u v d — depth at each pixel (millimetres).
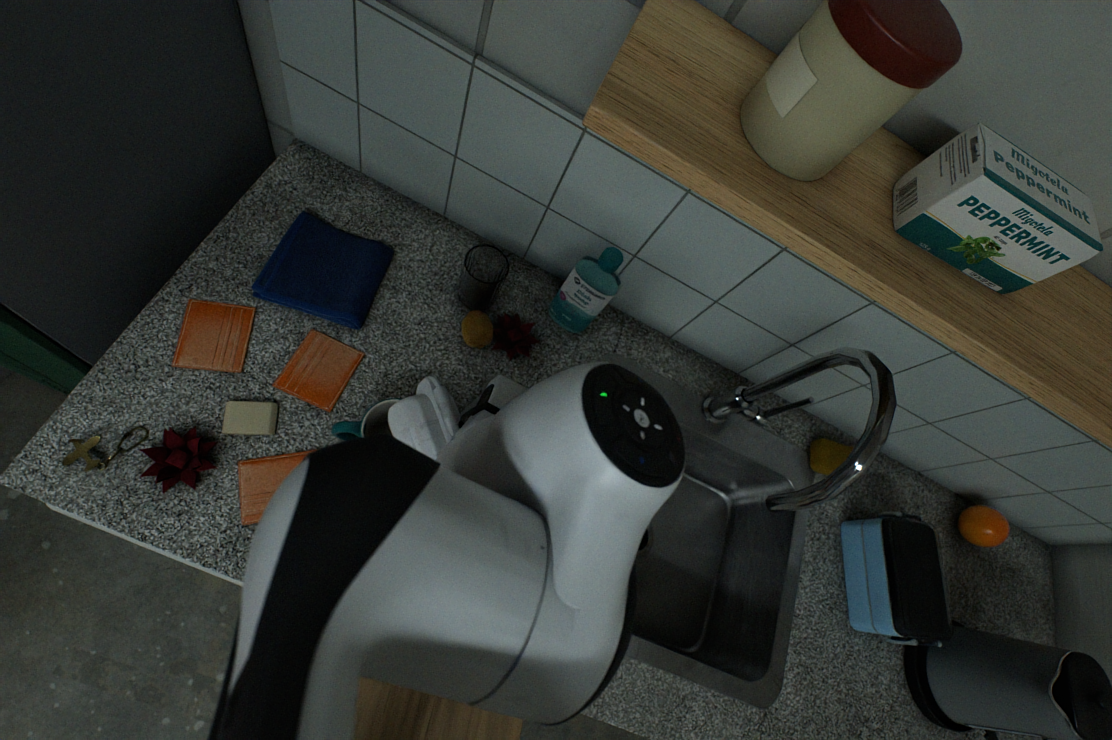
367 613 177
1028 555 1038
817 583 850
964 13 397
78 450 575
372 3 560
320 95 707
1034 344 456
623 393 247
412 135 712
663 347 903
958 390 764
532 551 225
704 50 434
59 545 1243
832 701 790
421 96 648
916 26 313
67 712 1150
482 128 659
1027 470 873
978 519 941
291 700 148
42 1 423
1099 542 991
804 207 409
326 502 186
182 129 647
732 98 425
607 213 711
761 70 453
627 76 390
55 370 796
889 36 306
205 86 648
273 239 739
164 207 684
